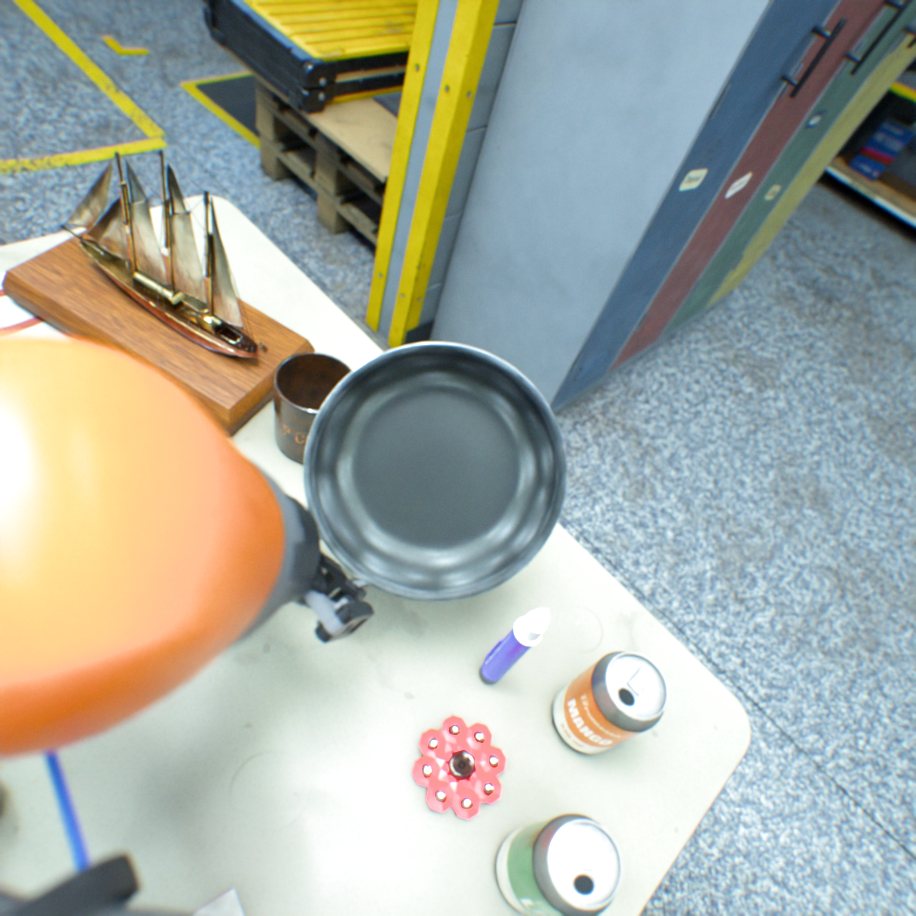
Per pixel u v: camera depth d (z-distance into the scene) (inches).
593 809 21.53
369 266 80.47
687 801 22.45
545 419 18.87
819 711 59.28
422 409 19.83
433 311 71.56
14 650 5.29
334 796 19.85
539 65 48.05
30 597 5.29
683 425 77.77
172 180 21.58
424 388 19.72
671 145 44.01
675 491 71.06
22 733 6.07
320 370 26.09
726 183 54.65
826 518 74.65
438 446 20.02
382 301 70.08
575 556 27.37
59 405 5.80
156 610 6.21
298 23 65.39
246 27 64.60
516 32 48.00
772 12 37.58
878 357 98.95
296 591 14.27
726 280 83.86
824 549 71.65
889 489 80.78
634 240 49.78
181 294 26.39
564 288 57.01
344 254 80.62
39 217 71.40
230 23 66.19
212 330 25.75
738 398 83.53
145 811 18.32
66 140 80.48
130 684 6.34
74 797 18.10
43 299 26.32
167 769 19.10
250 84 99.44
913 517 78.83
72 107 84.73
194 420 7.72
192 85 95.16
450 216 60.93
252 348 26.26
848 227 125.13
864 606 68.24
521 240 57.87
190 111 91.30
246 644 21.88
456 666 23.27
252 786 19.43
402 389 19.63
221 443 8.36
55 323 26.84
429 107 52.10
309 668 21.94
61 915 6.83
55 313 26.41
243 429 26.93
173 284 25.73
